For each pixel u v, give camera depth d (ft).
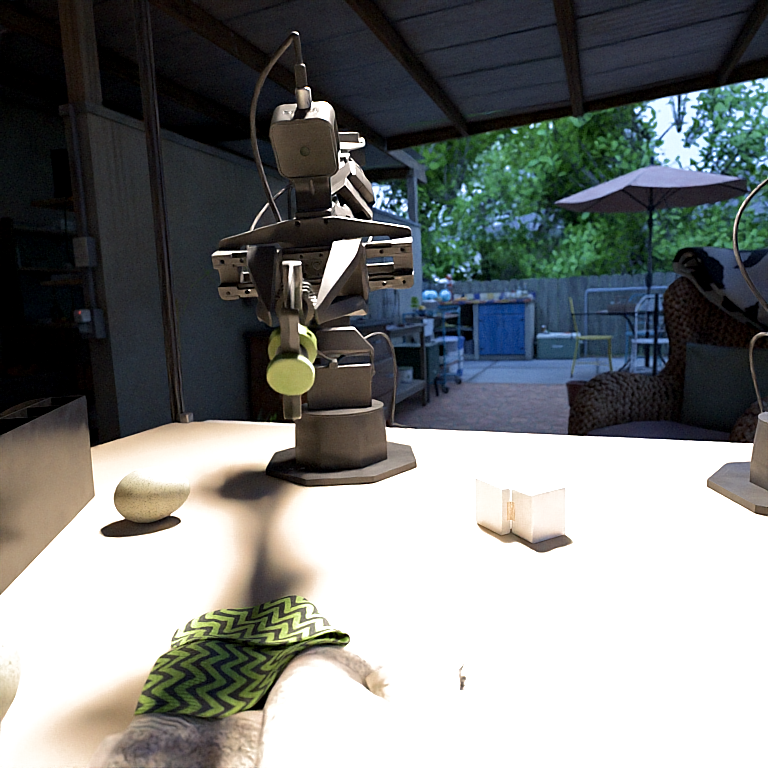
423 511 2.068
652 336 27.881
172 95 13.359
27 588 1.608
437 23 10.487
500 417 15.489
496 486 1.830
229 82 13.462
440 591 1.503
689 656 1.200
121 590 1.575
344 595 1.502
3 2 9.564
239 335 10.845
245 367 11.043
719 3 10.014
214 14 10.163
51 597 1.552
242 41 11.055
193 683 1.077
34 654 1.297
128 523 2.064
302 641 1.224
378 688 0.992
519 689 1.120
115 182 8.027
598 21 10.488
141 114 15.918
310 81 13.407
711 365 7.205
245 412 11.061
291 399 1.071
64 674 1.221
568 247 37.369
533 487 1.805
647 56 12.154
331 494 2.288
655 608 1.384
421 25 10.583
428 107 15.301
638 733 0.997
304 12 10.060
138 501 1.968
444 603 1.444
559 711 1.057
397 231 1.460
